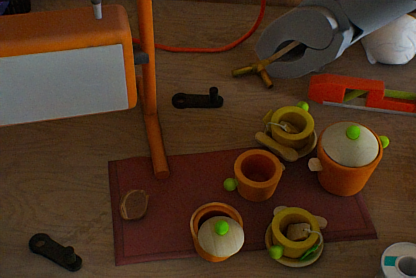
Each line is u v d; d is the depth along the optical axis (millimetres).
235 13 1134
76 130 985
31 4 1136
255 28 1069
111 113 1005
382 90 983
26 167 946
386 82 1049
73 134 981
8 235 884
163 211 906
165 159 939
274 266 863
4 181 932
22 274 852
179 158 956
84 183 932
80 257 858
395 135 990
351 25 781
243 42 1095
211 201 916
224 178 938
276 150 946
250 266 863
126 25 829
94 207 910
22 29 816
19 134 979
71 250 842
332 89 998
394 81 1051
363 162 869
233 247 813
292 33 811
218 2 1165
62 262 854
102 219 899
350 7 762
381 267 803
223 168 948
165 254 868
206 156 960
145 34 850
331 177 892
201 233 823
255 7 1143
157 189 925
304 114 954
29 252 870
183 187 928
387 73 1060
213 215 860
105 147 968
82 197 919
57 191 924
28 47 806
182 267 860
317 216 882
